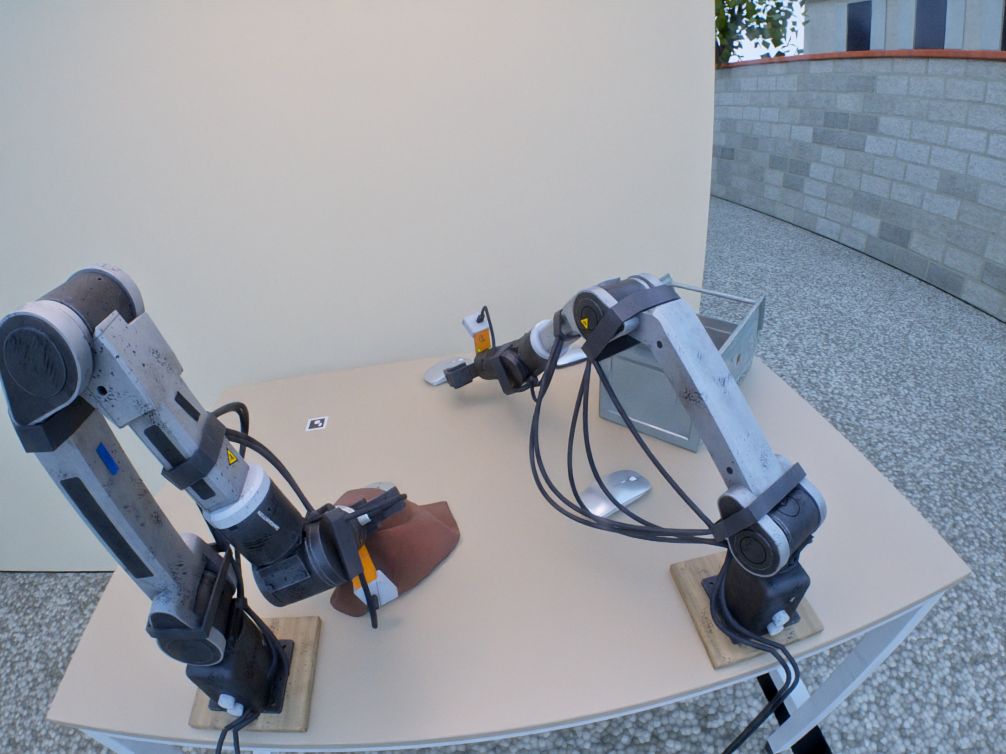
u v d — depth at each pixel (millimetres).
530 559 573
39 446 207
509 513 644
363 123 856
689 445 716
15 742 803
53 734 861
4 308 867
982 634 953
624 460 718
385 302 1073
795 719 772
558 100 887
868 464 645
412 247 1015
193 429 271
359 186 924
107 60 660
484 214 1000
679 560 549
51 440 210
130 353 229
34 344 181
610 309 457
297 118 825
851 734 851
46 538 1295
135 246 886
